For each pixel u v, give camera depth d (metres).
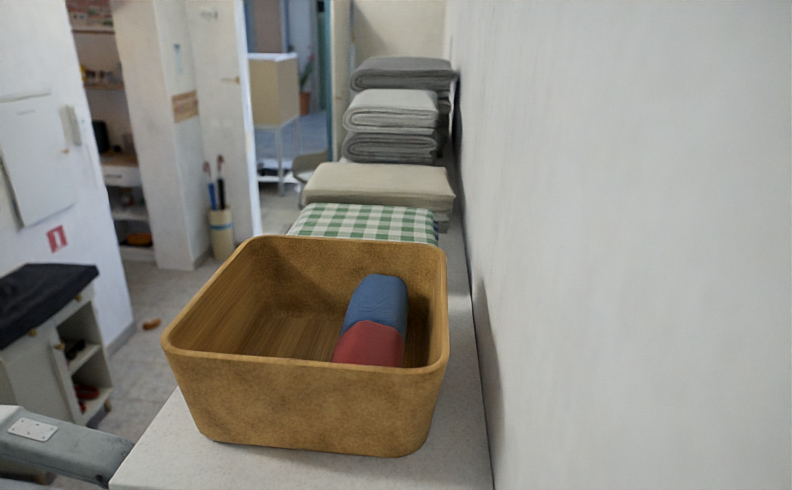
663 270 0.119
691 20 0.114
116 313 3.212
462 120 0.934
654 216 0.126
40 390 2.142
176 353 0.314
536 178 0.266
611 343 0.148
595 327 0.163
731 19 0.098
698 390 0.101
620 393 0.140
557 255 0.215
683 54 0.116
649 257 0.127
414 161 0.886
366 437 0.336
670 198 0.118
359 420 0.327
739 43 0.095
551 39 0.251
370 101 0.871
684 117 0.114
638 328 0.131
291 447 0.349
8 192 2.318
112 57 4.070
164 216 4.088
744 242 0.090
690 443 0.103
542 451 0.218
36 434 0.799
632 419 0.131
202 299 0.382
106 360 2.609
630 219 0.140
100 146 4.206
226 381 0.321
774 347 0.081
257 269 0.489
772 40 0.086
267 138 9.177
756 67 0.090
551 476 0.202
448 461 0.348
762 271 0.085
